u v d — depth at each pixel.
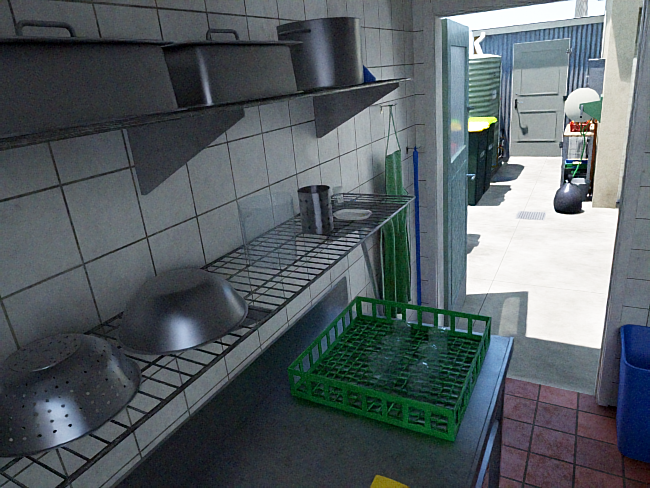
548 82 8.218
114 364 0.664
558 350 2.982
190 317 0.781
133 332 0.785
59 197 0.812
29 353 0.648
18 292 0.764
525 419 2.441
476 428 1.215
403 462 1.132
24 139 0.456
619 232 2.168
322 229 1.266
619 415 2.181
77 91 0.581
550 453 2.215
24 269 0.770
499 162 8.079
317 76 1.148
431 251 2.650
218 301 0.820
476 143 5.794
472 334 1.599
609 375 2.405
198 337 0.780
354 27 1.152
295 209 1.494
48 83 0.549
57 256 0.818
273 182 1.375
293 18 1.390
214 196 1.159
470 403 1.306
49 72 0.550
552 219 5.351
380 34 1.959
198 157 1.099
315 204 1.239
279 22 1.330
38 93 0.540
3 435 0.575
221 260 1.203
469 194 6.086
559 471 2.113
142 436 1.022
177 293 0.799
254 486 1.105
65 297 0.838
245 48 0.860
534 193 6.425
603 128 5.284
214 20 1.104
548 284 3.851
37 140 0.466
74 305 0.855
